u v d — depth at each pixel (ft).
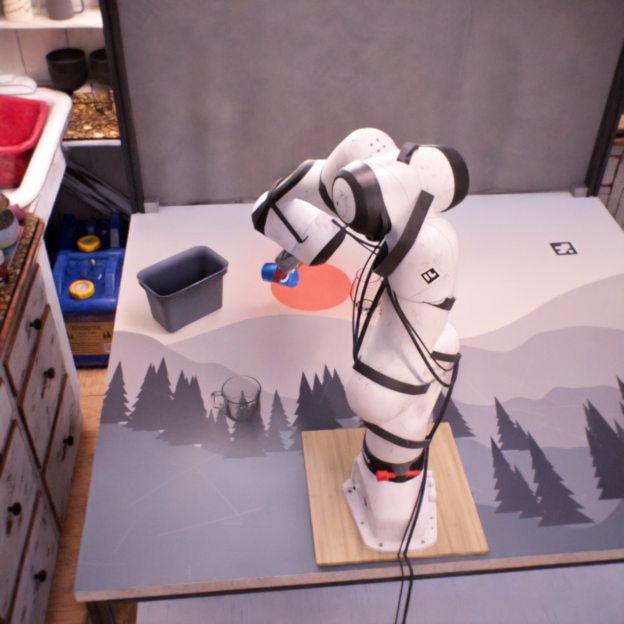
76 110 9.143
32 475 6.947
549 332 6.341
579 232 7.518
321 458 5.220
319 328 6.327
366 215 3.625
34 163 7.961
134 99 7.036
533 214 7.760
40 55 9.403
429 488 5.011
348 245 7.271
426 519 4.666
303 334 6.265
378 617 6.528
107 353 9.728
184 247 7.196
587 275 6.968
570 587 6.779
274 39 6.789
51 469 7.588
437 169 3.731
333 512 4.881
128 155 7.238
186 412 5.574
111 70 6.674
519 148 7.777
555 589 6.761
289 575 4.576
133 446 5.318
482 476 5.171
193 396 5.700
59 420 7.972
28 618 6.657
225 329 6.296
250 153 7.529
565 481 5.151
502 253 7.214
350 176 3.622
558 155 7.857
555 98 7.425
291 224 4.879
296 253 4.967
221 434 5.417
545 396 5.766
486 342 6.230
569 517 4.928
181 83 6.997
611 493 5.081
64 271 9.461
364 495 4.800
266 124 7.297
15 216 6.779
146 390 5.739
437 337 4.006
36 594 6.918
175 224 7.497
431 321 3.890
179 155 7.435
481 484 5.119
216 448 5.317
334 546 4.689
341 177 3.669
